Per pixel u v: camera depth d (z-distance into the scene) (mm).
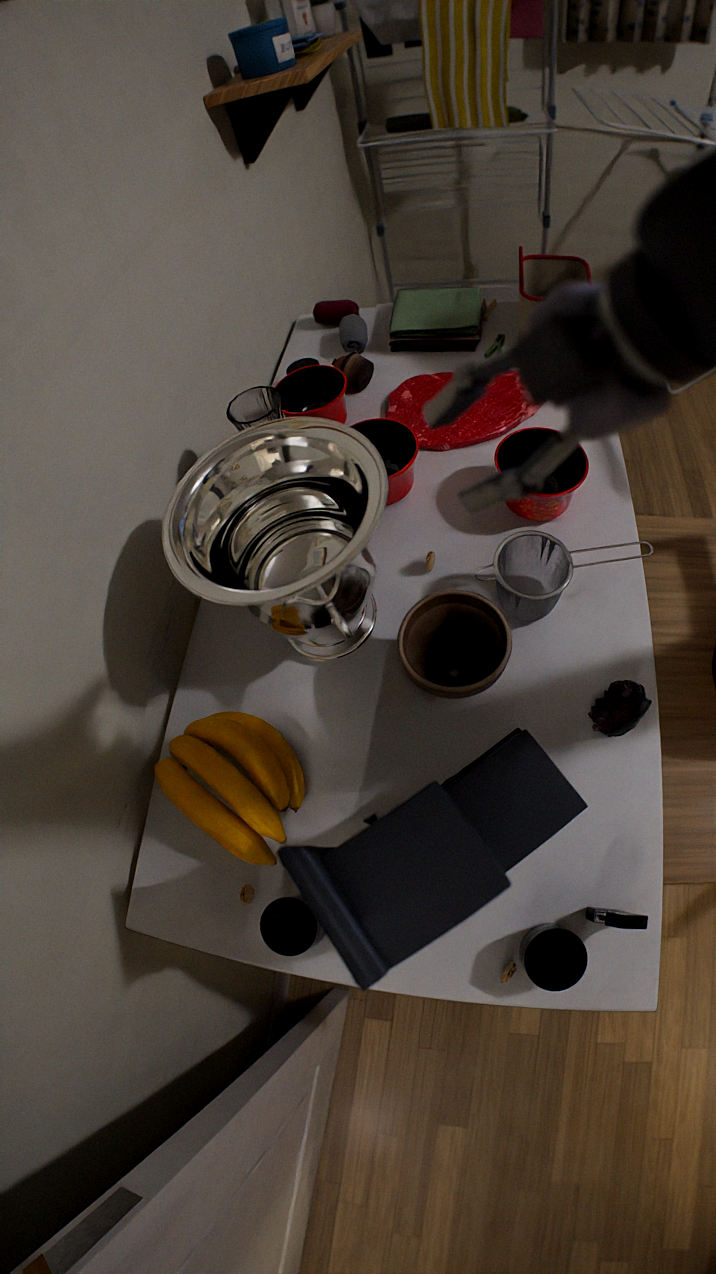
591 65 1173
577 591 608
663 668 675
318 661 617
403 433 684
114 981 514
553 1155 823
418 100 1381
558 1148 828
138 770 593
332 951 479
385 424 691
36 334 388
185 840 558
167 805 580
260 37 500
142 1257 271
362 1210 825
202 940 503
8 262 340
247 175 727
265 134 658
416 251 1961
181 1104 623
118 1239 248
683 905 1021
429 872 314
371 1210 823
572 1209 755
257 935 498
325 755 576
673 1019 909
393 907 308
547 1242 729
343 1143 908
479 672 575
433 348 853
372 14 862
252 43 506
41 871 424
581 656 572
